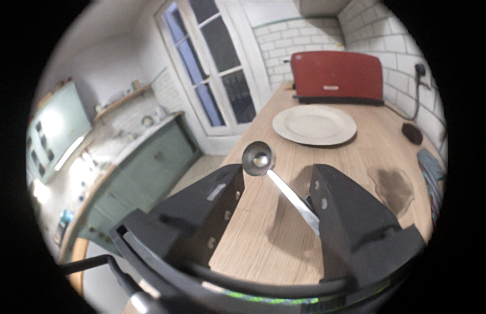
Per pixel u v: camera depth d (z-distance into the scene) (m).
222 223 0.061
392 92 0.149
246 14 0.530
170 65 1.151
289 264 0.077
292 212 0.122
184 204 0.056
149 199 1.245
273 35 0.611
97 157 0.930
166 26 0.757
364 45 0.190
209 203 0.056
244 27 0.630
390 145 0.103
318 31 0.426
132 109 1.373
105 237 0.593
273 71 0.841
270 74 0.870
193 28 0.742
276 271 0.075
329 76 0.246
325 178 0.059
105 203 0.724
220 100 1.279
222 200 0.062
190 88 1.353
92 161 0.855
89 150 0.809
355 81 0.204
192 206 0.054
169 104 1.682
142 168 1.195
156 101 1.730
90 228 0.448
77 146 0.618
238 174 0.088
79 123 0.523
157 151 1.369
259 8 0.456
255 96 1.111
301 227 0.104
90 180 0.804
